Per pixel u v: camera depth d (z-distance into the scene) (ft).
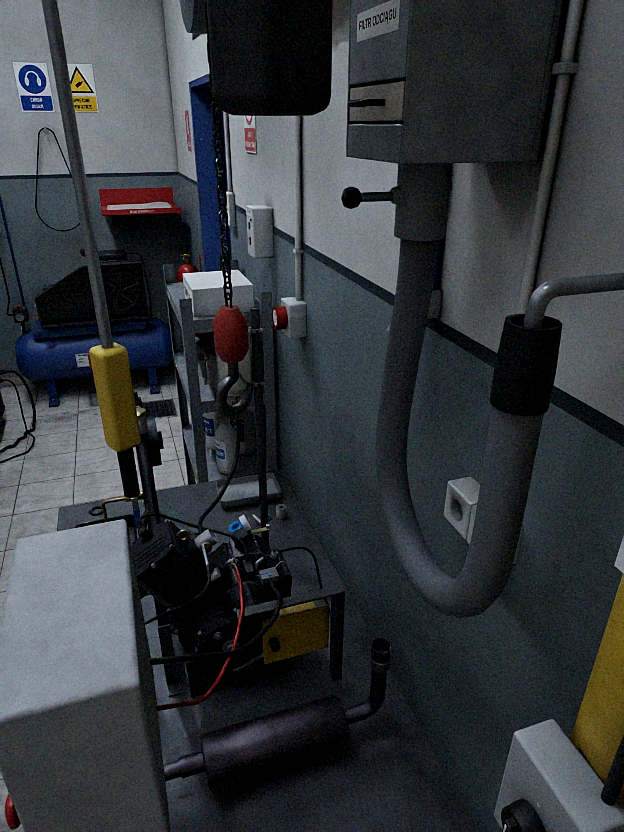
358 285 4.522
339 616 4.358
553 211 2.433
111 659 1.918
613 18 2.028
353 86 2.576
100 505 6.818
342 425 5.352
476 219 2.950
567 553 2.659
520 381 1.879
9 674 1.865
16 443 12.157
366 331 4.503
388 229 3.898
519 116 2.285
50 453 11.892
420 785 3.937
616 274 1.898
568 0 2.202
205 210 11.705
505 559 2.230
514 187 2.643
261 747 3.784
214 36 1.880
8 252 13.596
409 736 4.252
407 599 4.497
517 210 2.646
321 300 5.406
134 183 13.813
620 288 1.907
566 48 2.181
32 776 1.864
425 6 2.005
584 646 2.640
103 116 13.032
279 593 4.219
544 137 2.421
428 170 2.454
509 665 3.257
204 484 7.216
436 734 4.343
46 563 2.336
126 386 3.737
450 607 2.566
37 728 1.784
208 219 11.798
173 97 12.977
